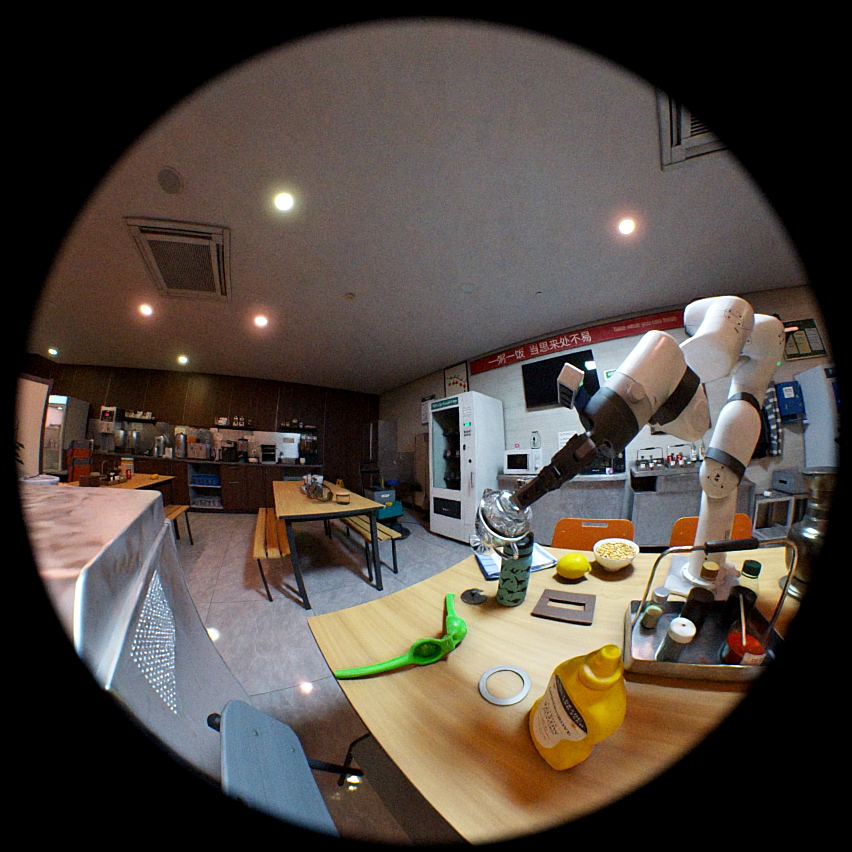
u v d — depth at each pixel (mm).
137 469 1020
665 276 674
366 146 332
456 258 1272
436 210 819
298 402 3898
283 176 357
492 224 896
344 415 4626
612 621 180
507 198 660
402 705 112
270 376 3303
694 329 133
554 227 786
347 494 1395
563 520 716
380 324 2234
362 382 4258
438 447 2858
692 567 139
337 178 491
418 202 752
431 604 384
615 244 694
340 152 333
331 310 1835
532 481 209
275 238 771
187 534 1156
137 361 1033
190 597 215
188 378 2117
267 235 715
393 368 3615
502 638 244
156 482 745
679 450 1023
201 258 566
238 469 2498
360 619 310
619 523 521
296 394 3872
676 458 1005
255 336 1924
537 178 461
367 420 5023
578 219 644
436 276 1495
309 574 1390
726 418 106
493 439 2507
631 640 102
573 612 249
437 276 1494
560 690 62
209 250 541
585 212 566
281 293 1372
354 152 353
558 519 1636
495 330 2366
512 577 353
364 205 731
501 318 2094
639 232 481
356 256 1182
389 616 333
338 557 1834
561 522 720
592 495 1434
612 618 187
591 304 1495
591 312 1623
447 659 209
